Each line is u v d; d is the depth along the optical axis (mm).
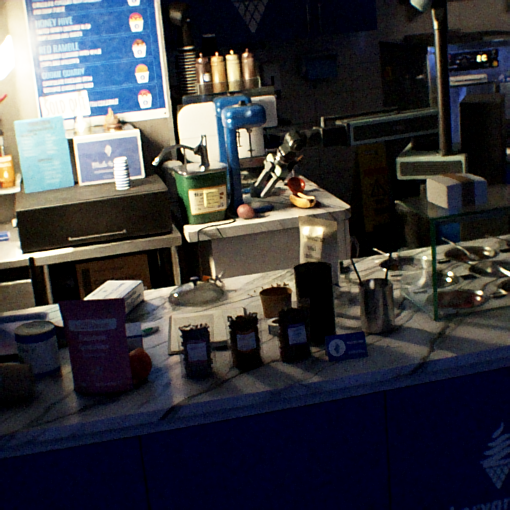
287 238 3970
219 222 3951
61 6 4257
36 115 4353
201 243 4176
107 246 3848
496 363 2470
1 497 2254
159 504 2352
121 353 2326
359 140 3831
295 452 2402
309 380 2325
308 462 2417
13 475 2248
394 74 5553
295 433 2389
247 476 2388
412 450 2478
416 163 3826
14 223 3868
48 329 2470
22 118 4342
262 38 6674
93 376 2329
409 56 5289
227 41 6625
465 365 2450
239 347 2422
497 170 3834
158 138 4505
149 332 2743
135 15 4340
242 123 3947
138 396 2322
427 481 2512
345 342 2434
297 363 2435
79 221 3831
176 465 2336
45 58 4295
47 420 2231
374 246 6741
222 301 2965
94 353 2317
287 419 2374
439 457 2503
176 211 4216
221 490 2381
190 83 4615
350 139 3814
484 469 2545
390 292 2564
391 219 5970
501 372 2484
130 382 2359
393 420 2444
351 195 7327
